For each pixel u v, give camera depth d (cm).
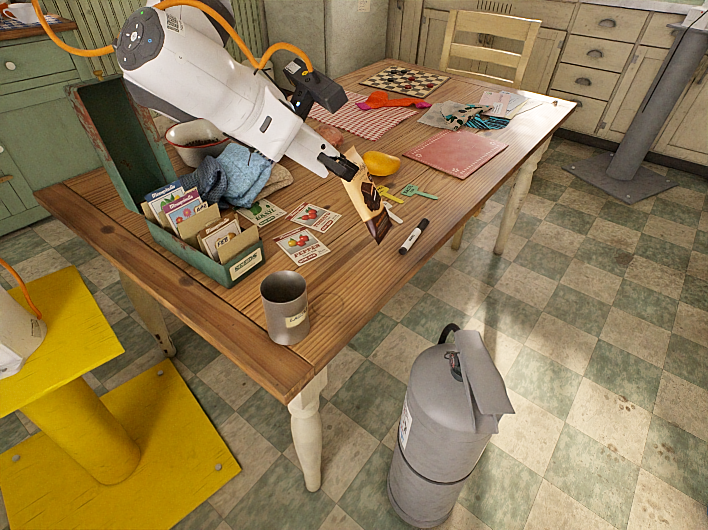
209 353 155.7
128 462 119.2
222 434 132.7
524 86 295.8
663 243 213.7
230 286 78.6
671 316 176.0
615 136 276.5
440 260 199.4
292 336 68.2
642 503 121.2
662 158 274.5
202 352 156.0
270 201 102.1
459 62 315.8
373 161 108.7
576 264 199.6
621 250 208.6
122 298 175.7
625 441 134.7
